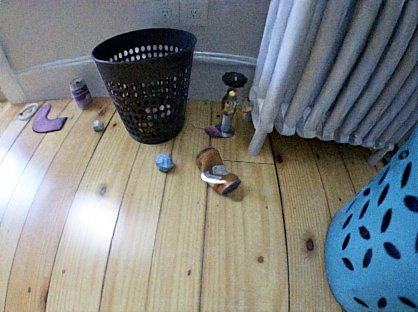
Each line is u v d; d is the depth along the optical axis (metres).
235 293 0.315
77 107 0.645
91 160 0.495
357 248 0.244
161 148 0.536
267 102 0.393
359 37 0.225
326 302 0.285
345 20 0.257
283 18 0.292
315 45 0.274
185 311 0.288
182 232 0.394
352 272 0.238
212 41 0.517
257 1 0.398
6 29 0.373
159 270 0.338
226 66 0.569
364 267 0.224
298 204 0.446
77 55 0.541
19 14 0.346
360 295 0.205
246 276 0.338
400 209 0.167
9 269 0.260
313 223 0.412
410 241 0.132
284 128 0.443
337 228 0.344
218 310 0.292
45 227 0.356
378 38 0.215
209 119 0.622
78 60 0.548
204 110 0.650
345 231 0.303
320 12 0.260
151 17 0.454
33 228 0.347
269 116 0.415
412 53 0.203
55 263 0.308
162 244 0.374
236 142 0.565
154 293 0.307
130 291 0.303
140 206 0.424
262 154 0.542
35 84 0.607
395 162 0.220
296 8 0.223
